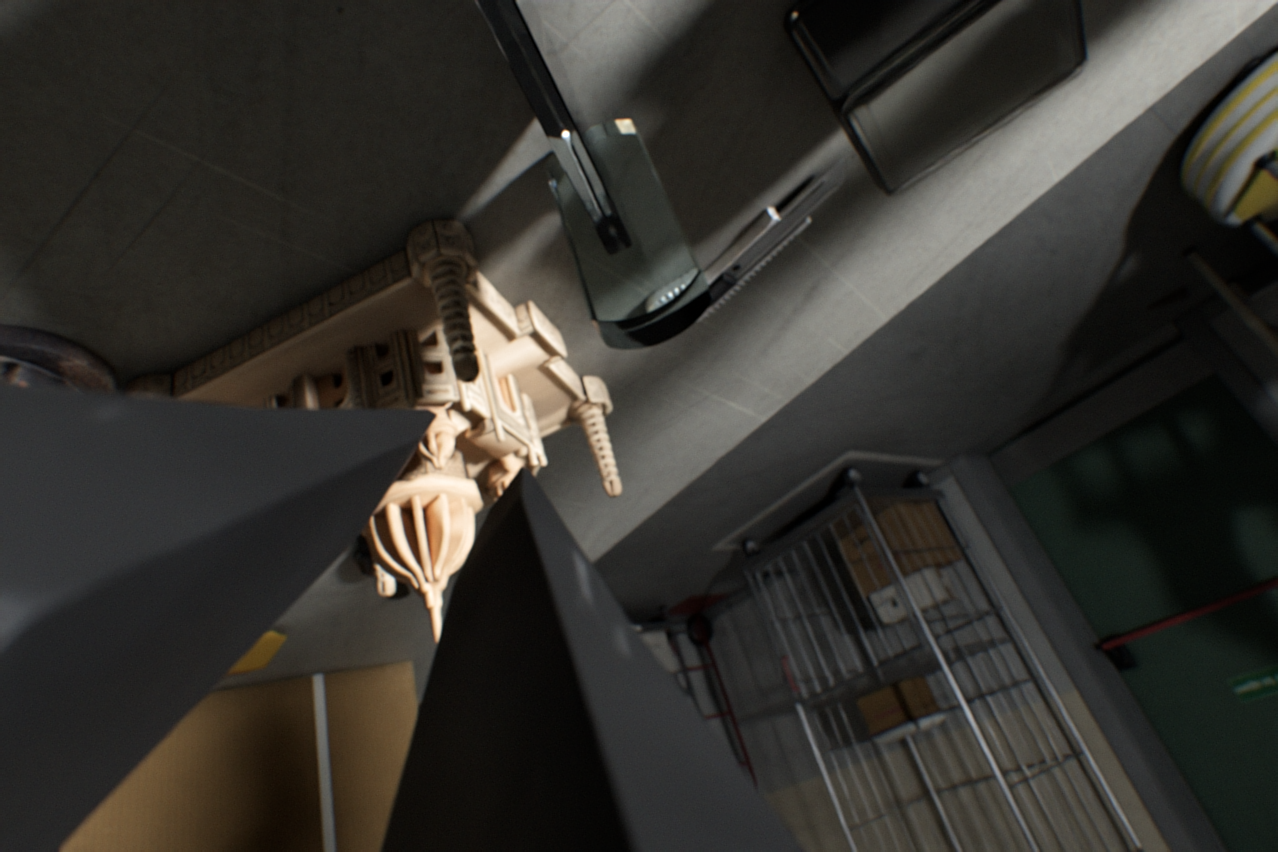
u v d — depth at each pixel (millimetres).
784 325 582
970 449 3490
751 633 4442
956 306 2269
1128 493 3126
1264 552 2757
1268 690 2707
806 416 2636
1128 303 2619
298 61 300
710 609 4719
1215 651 2843
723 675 4589
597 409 563
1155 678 2987
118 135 304
